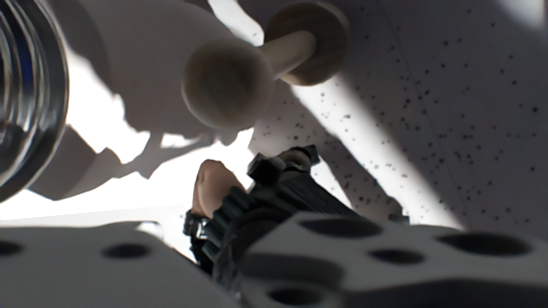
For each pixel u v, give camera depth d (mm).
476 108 192
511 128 190
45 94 113
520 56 189
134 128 134
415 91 195
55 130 114
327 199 131
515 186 190
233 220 110
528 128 189
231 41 94
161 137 146
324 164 201
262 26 204
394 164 197
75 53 123
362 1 198
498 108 191
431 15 194
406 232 51
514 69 190
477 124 192
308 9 172
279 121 204
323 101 201
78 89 123
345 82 199
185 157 163
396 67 196
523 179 190
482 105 192
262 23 204
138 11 147
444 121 194
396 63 196
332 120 201
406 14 195
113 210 216
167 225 212
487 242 51
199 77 92
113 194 146
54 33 114
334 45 172
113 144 129
